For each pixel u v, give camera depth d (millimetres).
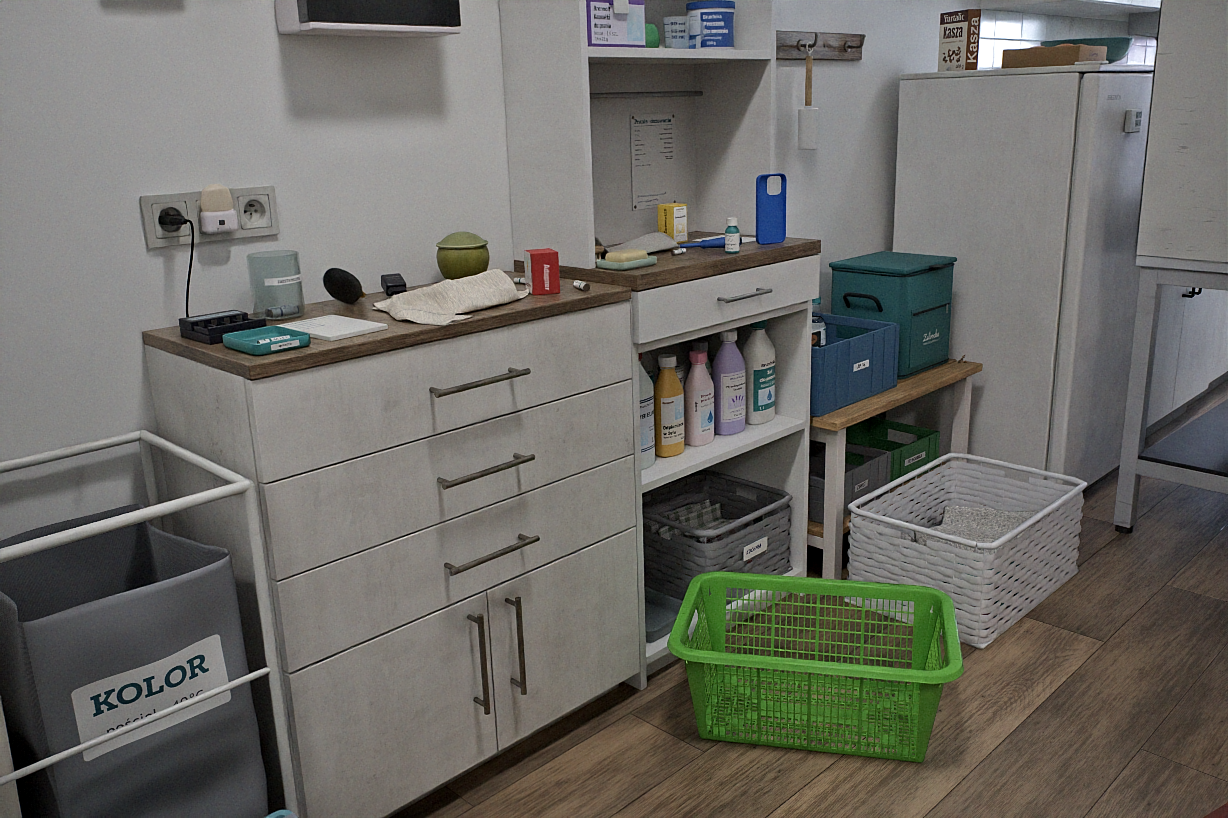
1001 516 2617
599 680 2059
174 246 1679
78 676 1332
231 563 1461
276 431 1468
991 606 2302
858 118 3003
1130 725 2019
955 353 3090
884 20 3012
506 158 2125
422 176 1989
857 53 2916
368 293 1949
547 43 1973
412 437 1636
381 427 1592
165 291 1681
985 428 3074
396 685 1699
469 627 1790
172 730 1433
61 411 1600
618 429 1973
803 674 2234
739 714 2093
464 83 2021
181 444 1649
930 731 1896
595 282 2020
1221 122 2491
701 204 2542
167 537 1541
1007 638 2355
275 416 1463
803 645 2199
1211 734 1983
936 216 3039
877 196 3147
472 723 1834
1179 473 2750
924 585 2377
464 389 1647
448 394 1627
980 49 3428
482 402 1725
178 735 1438
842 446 2517
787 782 1882
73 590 1625
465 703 1814
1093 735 1991
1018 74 2790
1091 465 3093
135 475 1698
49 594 1597
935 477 2792
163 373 1638
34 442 1580
